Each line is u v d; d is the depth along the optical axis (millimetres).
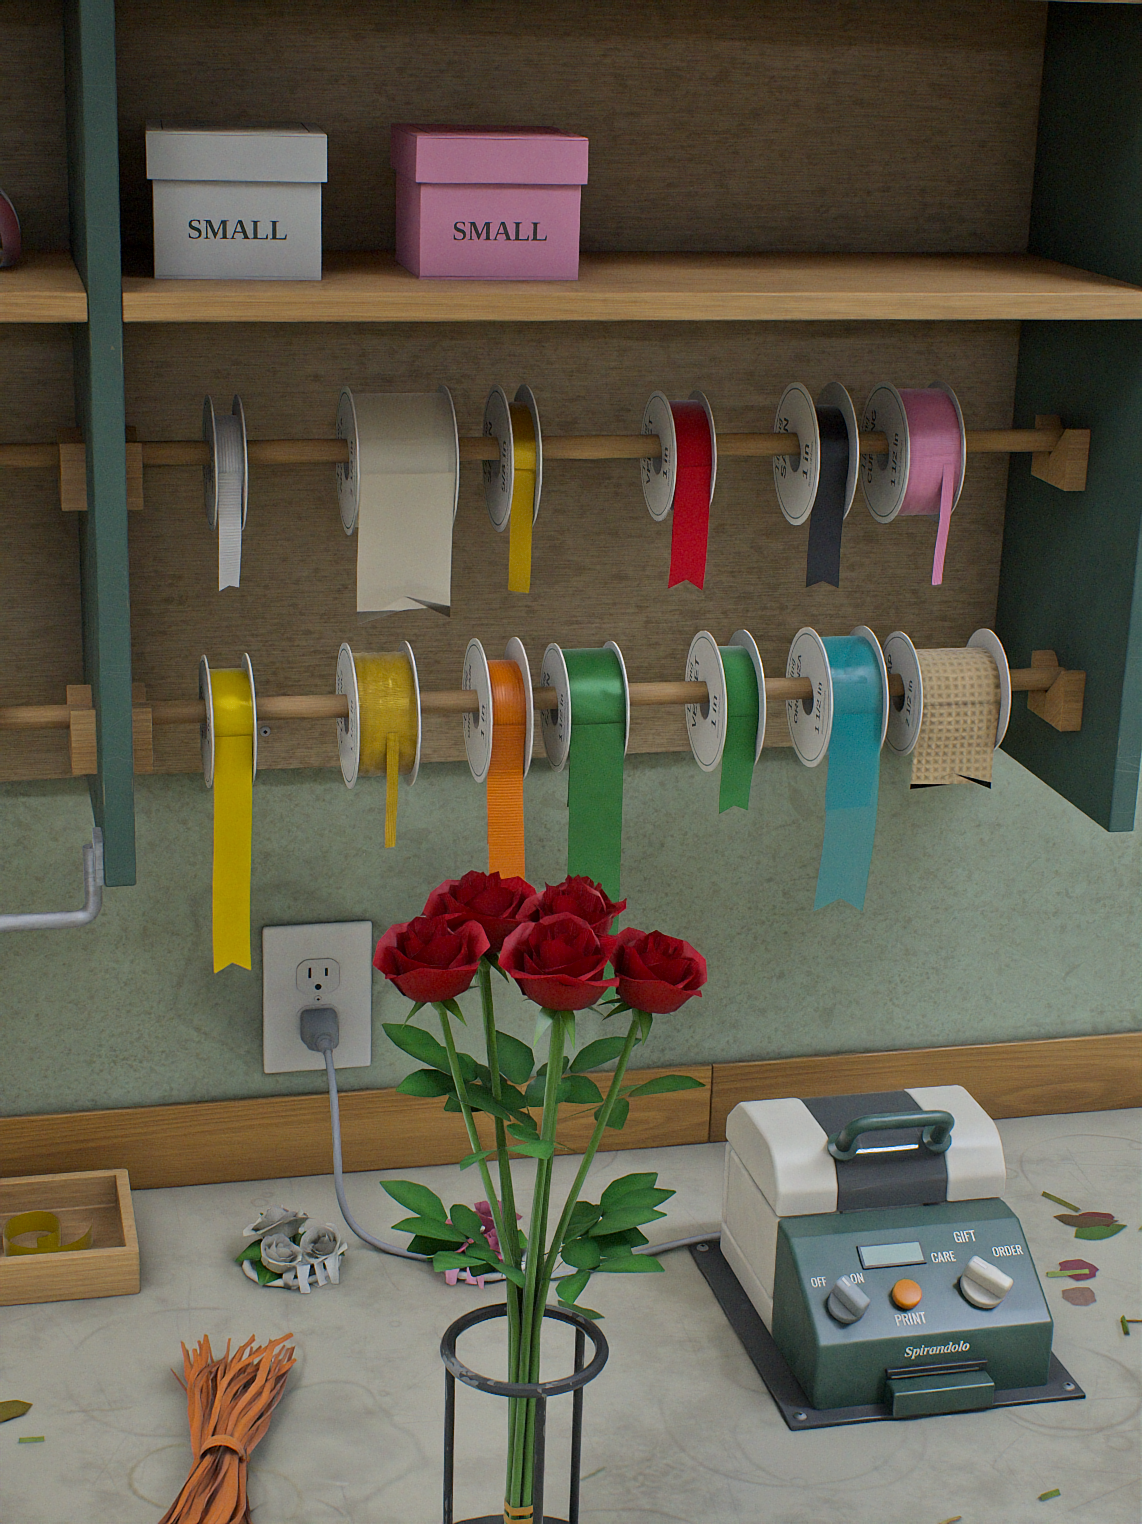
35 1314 1754
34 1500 1545
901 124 1808
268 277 1571
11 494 1740
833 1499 1572
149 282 1541
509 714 1694
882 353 1858
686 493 1701
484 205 1590
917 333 1860
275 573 1801
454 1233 1383
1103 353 1741
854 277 1677
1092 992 2091
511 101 1737
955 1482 1593
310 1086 1949
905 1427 1652
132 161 1690
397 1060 1960
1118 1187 1987
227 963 1703
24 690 1785
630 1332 1755
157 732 1817
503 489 1684
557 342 1798
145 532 1770
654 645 1888
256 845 1877
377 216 1740
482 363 1790
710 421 1698
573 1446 1463
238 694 1655
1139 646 1727
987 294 1622
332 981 1918
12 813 1825
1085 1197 1969
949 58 1801
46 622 1773
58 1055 1892
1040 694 1831
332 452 1666
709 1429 1642
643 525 1856
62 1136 1903
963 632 1945
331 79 1704
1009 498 1910
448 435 1651
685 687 1748
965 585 1933
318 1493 1561
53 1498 1547
